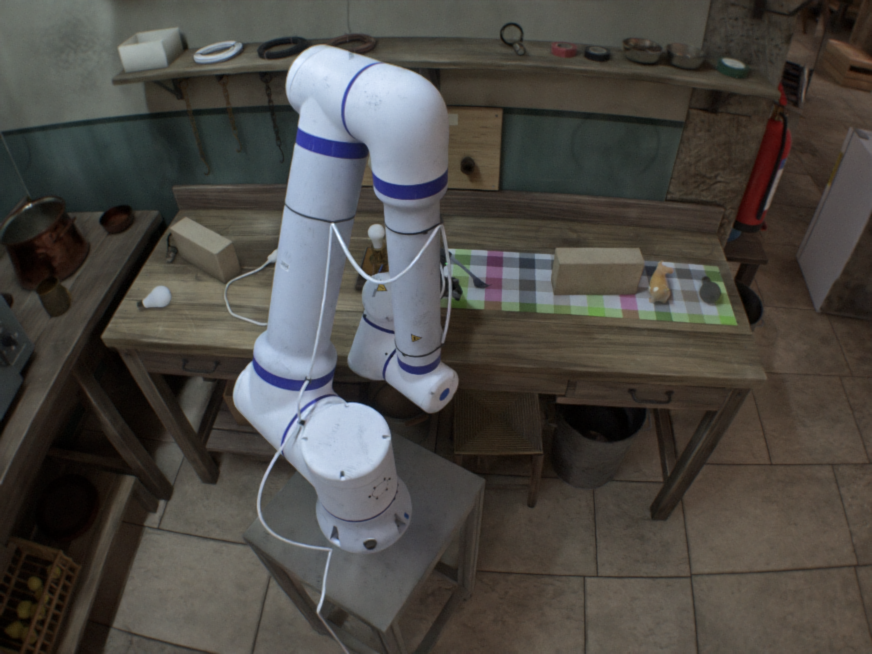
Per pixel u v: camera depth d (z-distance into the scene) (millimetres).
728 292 1545
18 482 1250
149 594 1809
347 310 1524
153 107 1599
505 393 1953
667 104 1459
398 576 1105
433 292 994
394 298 1011
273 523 1182
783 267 2906
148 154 1728
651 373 1362
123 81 1356
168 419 1791
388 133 754
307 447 984
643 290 1552
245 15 1380
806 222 3192
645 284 1568
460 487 1238
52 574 1494
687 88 1415
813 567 1801
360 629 1756
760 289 2790
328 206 890
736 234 2237
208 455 2047
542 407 2341
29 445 1272
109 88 1551
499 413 1905
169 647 1685
